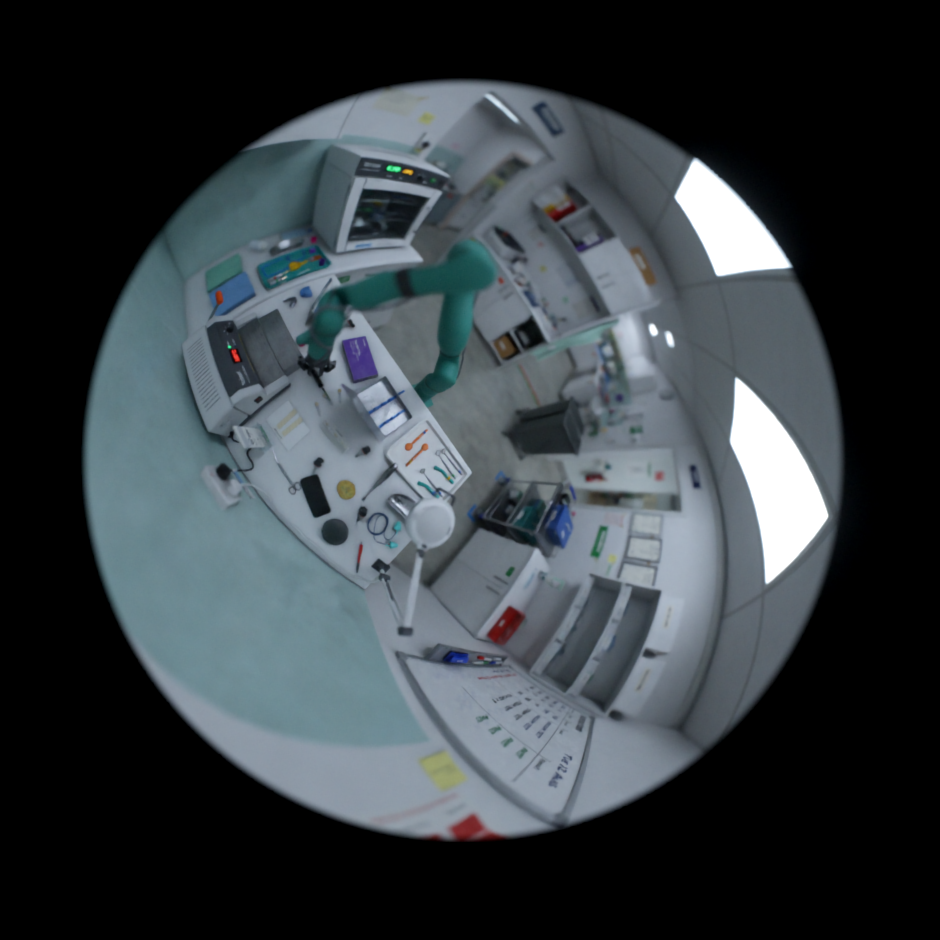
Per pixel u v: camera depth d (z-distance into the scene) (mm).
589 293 1262
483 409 2161
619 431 2231
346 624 307
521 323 1738
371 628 372
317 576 388
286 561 310
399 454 693
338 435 536
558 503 1507
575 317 1584
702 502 760
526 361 2818
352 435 590
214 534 129
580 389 3053
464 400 1995
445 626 834
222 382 208
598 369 3161
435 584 1534
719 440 636
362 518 600
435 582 1556
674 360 1492
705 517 670
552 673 660
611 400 2973
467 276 223
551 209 593
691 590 453
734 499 386
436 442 791
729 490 467
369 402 625
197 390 145
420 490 741
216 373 185
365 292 227
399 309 1512
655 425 1776
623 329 2889
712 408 697
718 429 637
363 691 139
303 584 303
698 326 499
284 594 217
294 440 461
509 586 1162
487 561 1476
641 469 2058
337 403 553
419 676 277
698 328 514
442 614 1033
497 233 1013
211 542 112
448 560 1813
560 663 699
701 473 898
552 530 1332
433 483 778
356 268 525
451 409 1891
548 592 1268
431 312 1743
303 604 244
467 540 1947
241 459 337
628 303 923
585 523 1595
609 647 570
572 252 998
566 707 275
